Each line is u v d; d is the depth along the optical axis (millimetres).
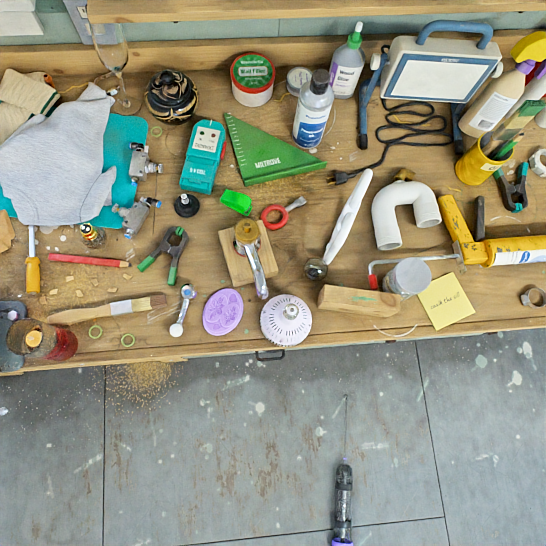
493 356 1754
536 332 1789
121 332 825
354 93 990
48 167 881
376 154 951
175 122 919
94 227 821
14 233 863
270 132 953
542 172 945
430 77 820
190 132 944
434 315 858
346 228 714
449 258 896
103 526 1532
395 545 1558
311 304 856
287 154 927
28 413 1615
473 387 1718
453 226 879
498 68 830
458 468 1636
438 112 987
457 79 823
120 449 1597
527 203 917
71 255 852
